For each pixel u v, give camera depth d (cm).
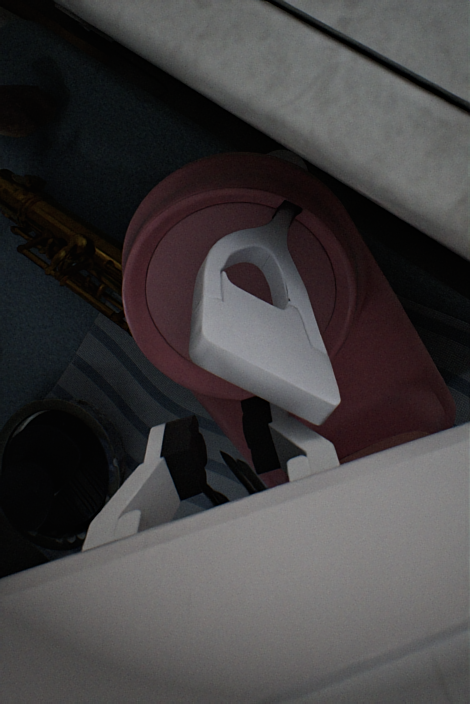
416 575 8.2
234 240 16.7
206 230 22.4
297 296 15.7
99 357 37.5
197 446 15.0
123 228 37.9
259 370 11.9
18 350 39.2
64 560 10.2
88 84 39.4
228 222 22.4
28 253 32.4
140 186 37.8
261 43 13.1
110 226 38.2
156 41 13.8
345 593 8.2
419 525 9.0
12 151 40.6
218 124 130.7
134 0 14.0
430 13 12.1
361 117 12.3
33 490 32.2
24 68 40.9
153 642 8.2
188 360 24.3
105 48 139.8
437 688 6.9
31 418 37.0
